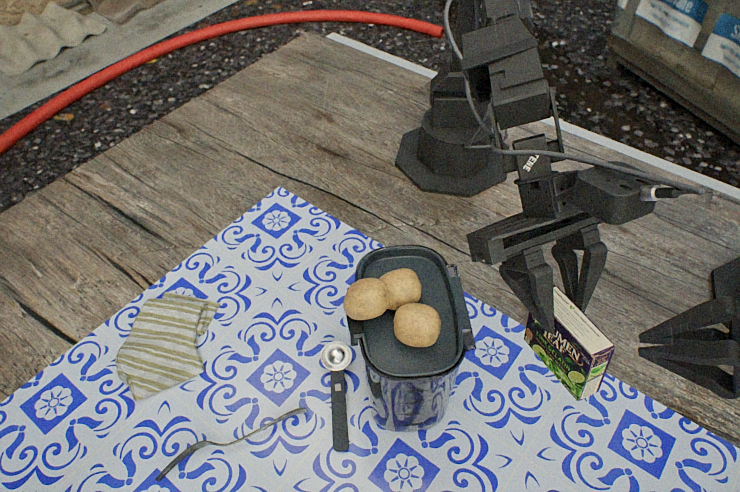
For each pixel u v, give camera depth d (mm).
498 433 680
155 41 3164
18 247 901
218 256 879
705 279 831
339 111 1133
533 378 728
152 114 2684
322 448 671
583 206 419
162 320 782
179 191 983
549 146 486
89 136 2576
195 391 725
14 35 3102
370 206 948
